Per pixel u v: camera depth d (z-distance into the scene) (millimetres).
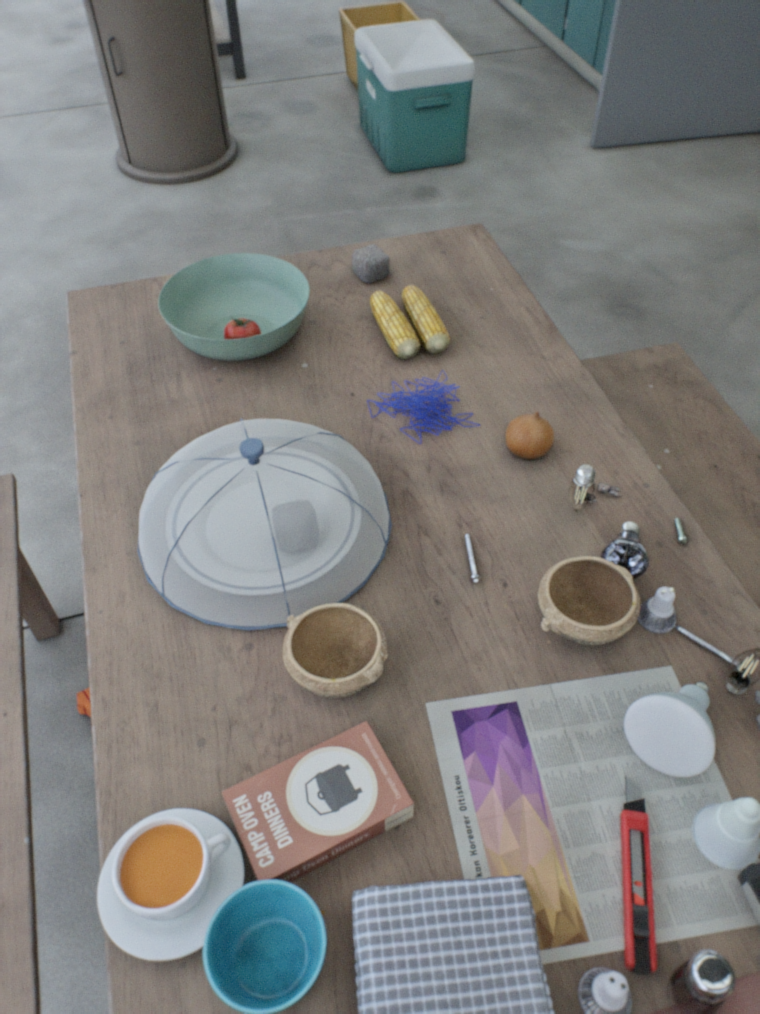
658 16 3179
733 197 3257
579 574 1076
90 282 2942
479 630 1065
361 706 996
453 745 960
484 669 1027
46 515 2212
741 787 922
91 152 3609
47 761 1751
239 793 888
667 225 3128
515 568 1130
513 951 763
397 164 3402
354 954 818
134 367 1432
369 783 893
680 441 1715
